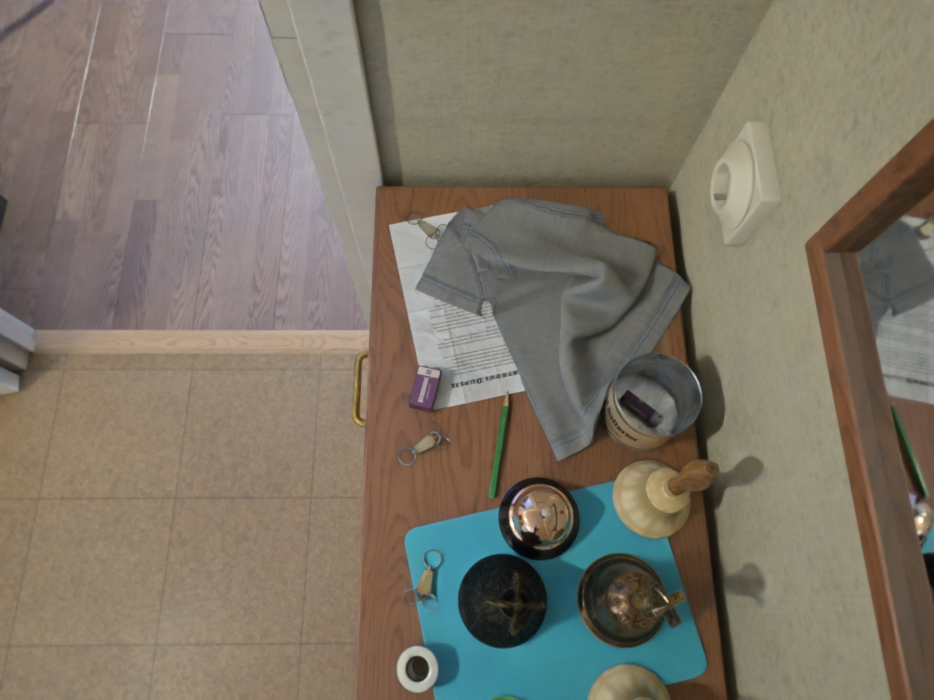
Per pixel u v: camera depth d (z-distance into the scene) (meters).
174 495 1.490
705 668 0.655
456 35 0.628
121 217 1.712
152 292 1.647
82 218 1.710
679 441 0.731
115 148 1.779
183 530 1.466
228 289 1.652
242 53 1.886
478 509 0.705
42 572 1.434
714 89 0.699
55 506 1.478
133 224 1.706
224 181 1.751
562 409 0.738
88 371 1.579
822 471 0.512
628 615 0.611
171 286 1.653
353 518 1.479
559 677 0.651
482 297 0.779
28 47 1.881
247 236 1.700
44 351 1.591
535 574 0.669
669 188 0.872
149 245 1.688
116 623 1.403
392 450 0.723
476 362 0.756
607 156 0.806
